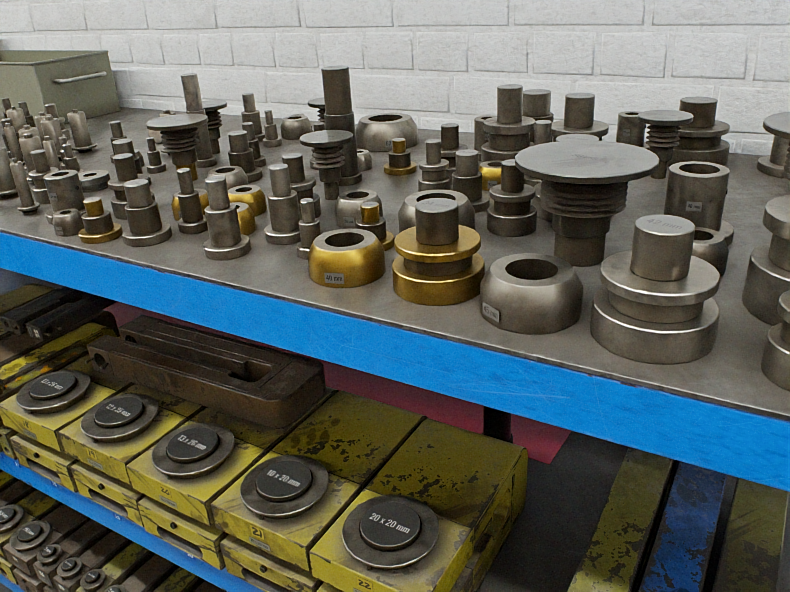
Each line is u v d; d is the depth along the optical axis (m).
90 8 1.616
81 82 1.529
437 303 0.611
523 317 0.552
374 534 0.771
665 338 0.496
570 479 1.053
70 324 1.334
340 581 0.780
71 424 1.040
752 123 0.996
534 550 0.930
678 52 1.009
